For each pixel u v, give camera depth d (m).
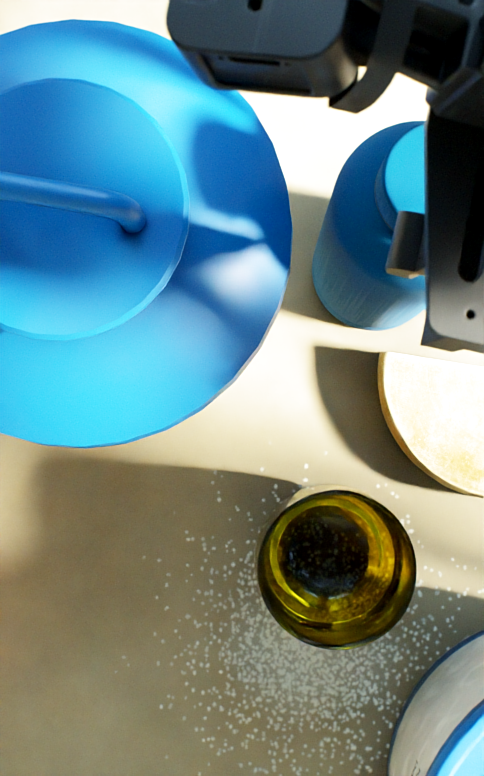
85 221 0.433
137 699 0.622
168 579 0.625
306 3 0.277
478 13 0.284
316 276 0.593
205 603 0.624
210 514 0.626
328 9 0.275
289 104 0.634
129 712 0.622
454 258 0.316
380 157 0.436
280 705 0.620
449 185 0.317
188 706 0.622
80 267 0.432
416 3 0.278
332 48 0.274
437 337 0.324
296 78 0.293
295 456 0.626
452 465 0.597
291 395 0.627
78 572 0.626
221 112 0.468
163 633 0.624
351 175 0.444
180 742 0.621
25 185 0.403
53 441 0.477
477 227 0.333
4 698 0.624
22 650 0.625
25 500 0.629
